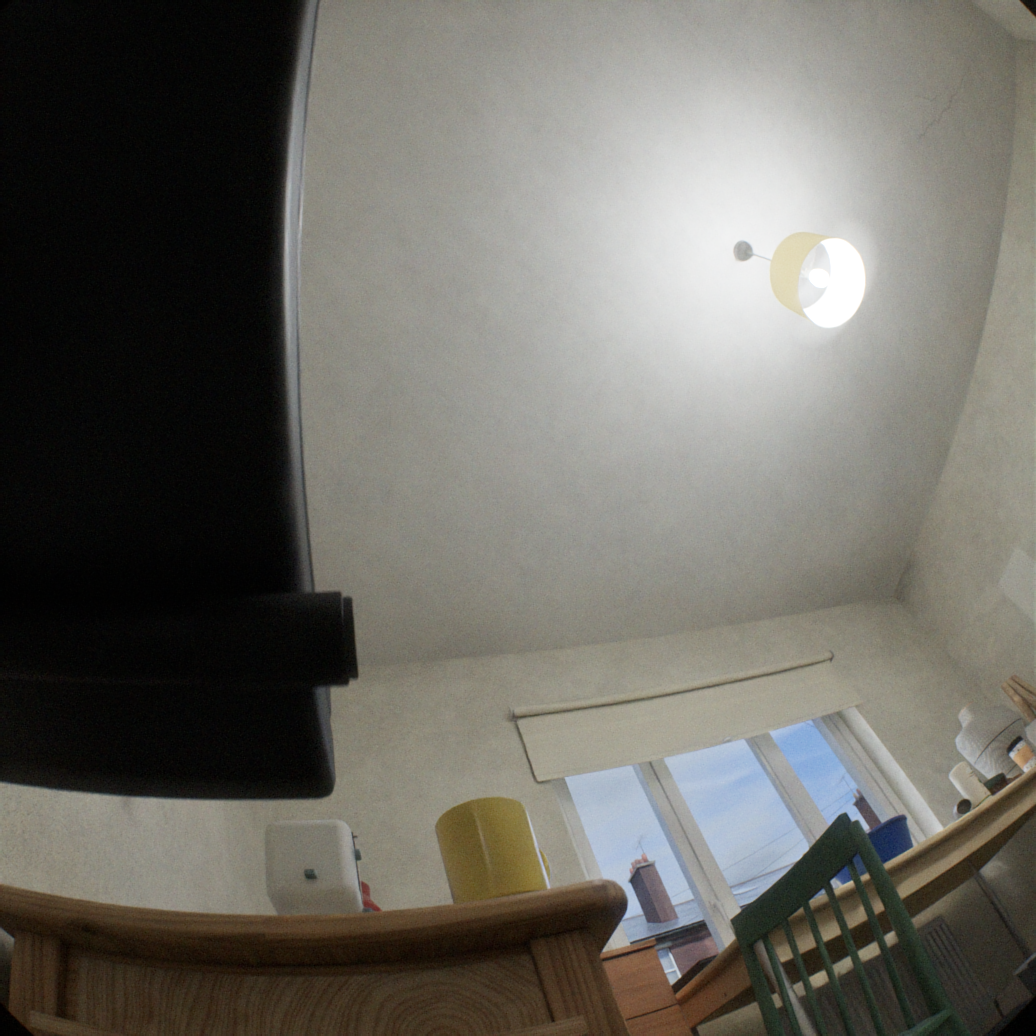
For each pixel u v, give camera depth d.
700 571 3.179
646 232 2.237
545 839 2.208
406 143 1.879
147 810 0.818
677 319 2.452
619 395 2.565
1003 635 2.842
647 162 2.092
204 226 0.129
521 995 0.359
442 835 0.475
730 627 3.446
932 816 2.239
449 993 0.355
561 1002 0.348
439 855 2.101
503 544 2.793
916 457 3.223
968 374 3.024
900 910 0.663
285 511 0.175
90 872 0.550
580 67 1.853
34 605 0.153
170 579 0.174
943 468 3.346
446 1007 0.345
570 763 2.536
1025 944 1.384
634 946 1.433
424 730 2.644
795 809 2.494
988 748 1.996
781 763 2.747
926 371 2.922
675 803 2.529
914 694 2.971
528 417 2.518
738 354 2.599
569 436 2.605
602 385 2.524
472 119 1.885
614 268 2.286
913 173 2.305
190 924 0.329
